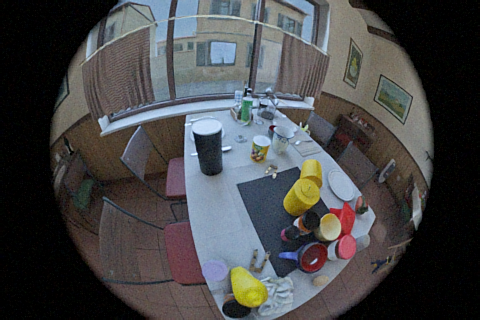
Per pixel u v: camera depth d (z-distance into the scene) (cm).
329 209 36.8
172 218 91.0
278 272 20.8
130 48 33.1
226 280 19.0
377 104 128.4
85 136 45.4
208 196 39.8
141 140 60.5
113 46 22.6
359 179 61.4
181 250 41.7
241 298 8.1
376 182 134.1
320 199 40.3
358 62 95.7
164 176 122.0
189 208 35.2
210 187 42.7
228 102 103.7
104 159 72.7
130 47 32.6
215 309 29.6
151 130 85.1
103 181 83.4
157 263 52.5
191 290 41.7
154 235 72.6
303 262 21.2
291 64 83.2
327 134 93.2
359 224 28.3
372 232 65.3
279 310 9.3
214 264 15.3
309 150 65.0
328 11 40.3
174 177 76.0
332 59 90.0
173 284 41.5
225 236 29.8
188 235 49.0
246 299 7.8
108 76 34.8
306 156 60.8
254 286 10.6
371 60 94.4
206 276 13.0
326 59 83.7
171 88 83.8
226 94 107.6
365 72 115.7
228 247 27.2
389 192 107.9
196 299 35.2
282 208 37.8
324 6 38.1
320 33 73.1
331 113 156.9
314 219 26.9
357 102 168.7
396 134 93.1
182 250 41.8
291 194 34.3
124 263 13.5
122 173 94.8
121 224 25.0
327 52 82.5
